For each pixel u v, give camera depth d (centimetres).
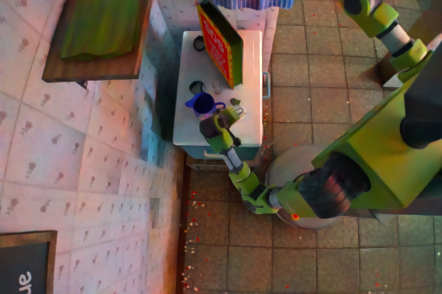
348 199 50.8
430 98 30.1
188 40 116.5
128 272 88.0
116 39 45.1
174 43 143.3
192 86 108.9
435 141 43.2
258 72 110.0
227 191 168.4
